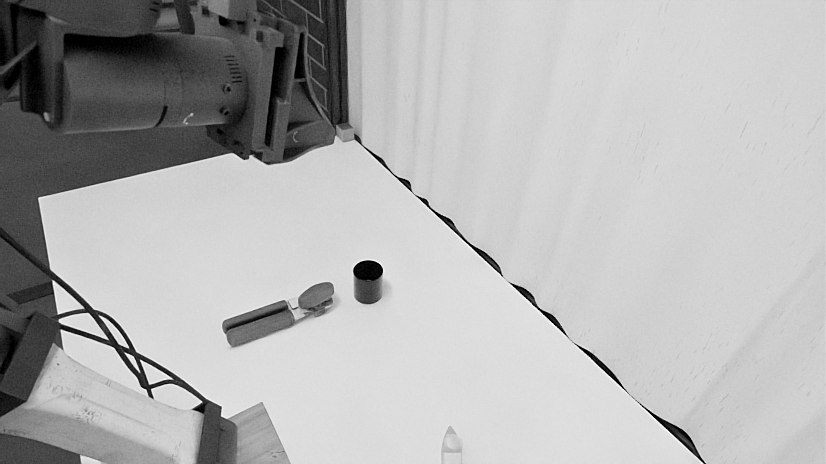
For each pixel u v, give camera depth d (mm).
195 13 348
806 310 555
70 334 820
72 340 812
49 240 987
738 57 533
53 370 415
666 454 729
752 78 527
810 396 578
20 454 1414
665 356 721
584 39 679
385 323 881
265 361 804
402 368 810
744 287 599
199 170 1210
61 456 1416
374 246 1038
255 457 672
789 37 489
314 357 816
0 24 255
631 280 742
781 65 500
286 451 694
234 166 1234
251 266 968
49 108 263
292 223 1078
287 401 752
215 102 317
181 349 811
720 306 630
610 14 641
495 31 810
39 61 254
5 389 370
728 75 546
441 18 923
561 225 822
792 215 533
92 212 1061
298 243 1029
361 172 1253
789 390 591
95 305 870
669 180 641
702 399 714
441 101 992
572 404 781
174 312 869
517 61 800
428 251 1037
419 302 925
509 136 874
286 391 765
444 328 881
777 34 497
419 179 1160
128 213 1067
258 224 1068
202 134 2833
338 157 1300
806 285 552
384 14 1086
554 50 723
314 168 1252
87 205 1078
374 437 717
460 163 1022
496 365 828
